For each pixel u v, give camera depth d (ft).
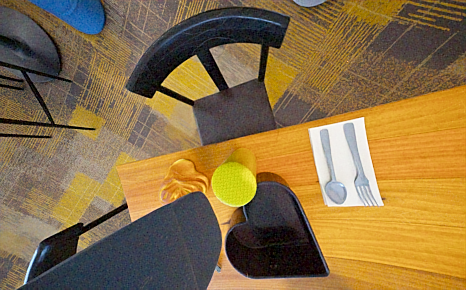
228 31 1.126
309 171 1.058
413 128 0.927
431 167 0.942
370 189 0.988
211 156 1.196
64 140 4.554
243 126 2.001
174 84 3.714
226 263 1.304
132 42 3.763
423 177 0.955
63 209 4.897
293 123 3.281
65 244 1.760
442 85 2.827
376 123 0.949
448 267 1.006
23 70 3.631
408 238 1.015
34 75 4.269
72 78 4.208
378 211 1.019
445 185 0.946
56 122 4.501
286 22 0.950
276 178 0.994
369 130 0.959
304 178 1.072
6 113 4.674
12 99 4.578
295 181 1.088
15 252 5.299
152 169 1.325
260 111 1.928
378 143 0.962
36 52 4.143
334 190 1.030
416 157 0.945
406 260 1.036
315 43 3.016
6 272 5.413
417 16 2.775
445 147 0.921
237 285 1.307
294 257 1.047
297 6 3.007
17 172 4.927
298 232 1.135
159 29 3.590
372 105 2.989
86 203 4.752
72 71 4.175
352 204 1.022
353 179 1.003
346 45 2.940
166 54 1.211
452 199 0.952
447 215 0.967
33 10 4.080
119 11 3.711
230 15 1.011
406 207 0.990
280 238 1.172
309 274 0.932
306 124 1.017
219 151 1.175
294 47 3.087
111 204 4.620
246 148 1.126
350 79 2.990
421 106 0.910
